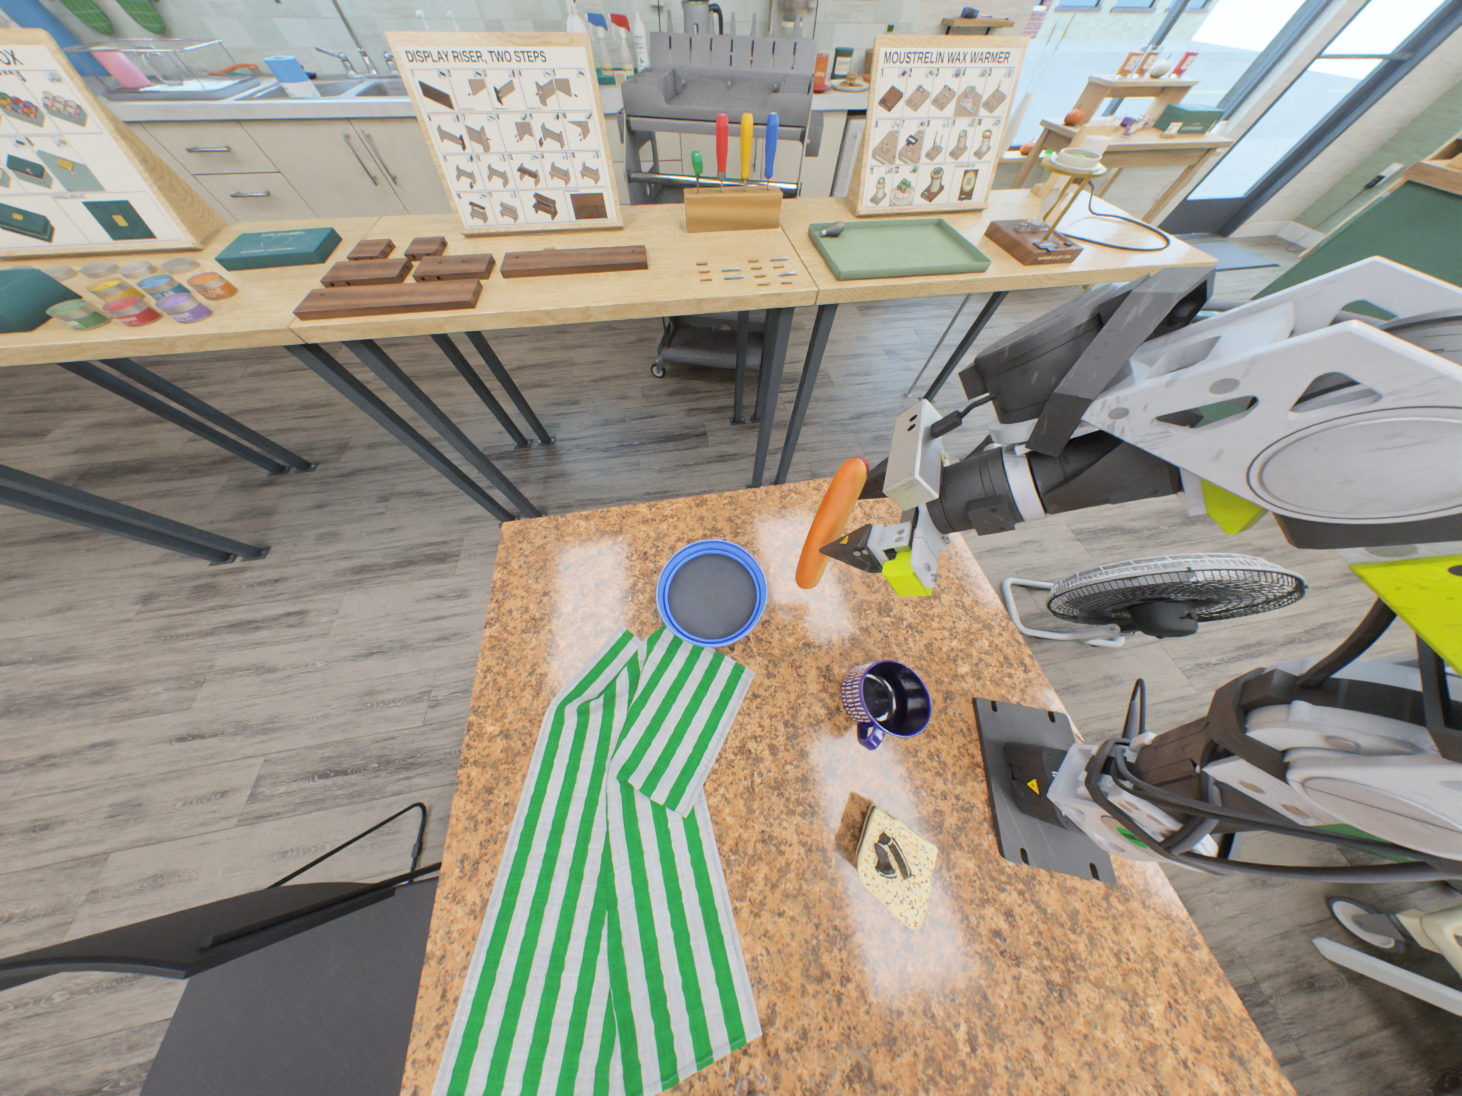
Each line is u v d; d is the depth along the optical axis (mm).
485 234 854
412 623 1210
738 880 359
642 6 1563
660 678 455
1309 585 1342
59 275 711
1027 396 171
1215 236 3042
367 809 950
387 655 1155
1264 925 864
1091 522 1476
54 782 969
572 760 408
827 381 1932
